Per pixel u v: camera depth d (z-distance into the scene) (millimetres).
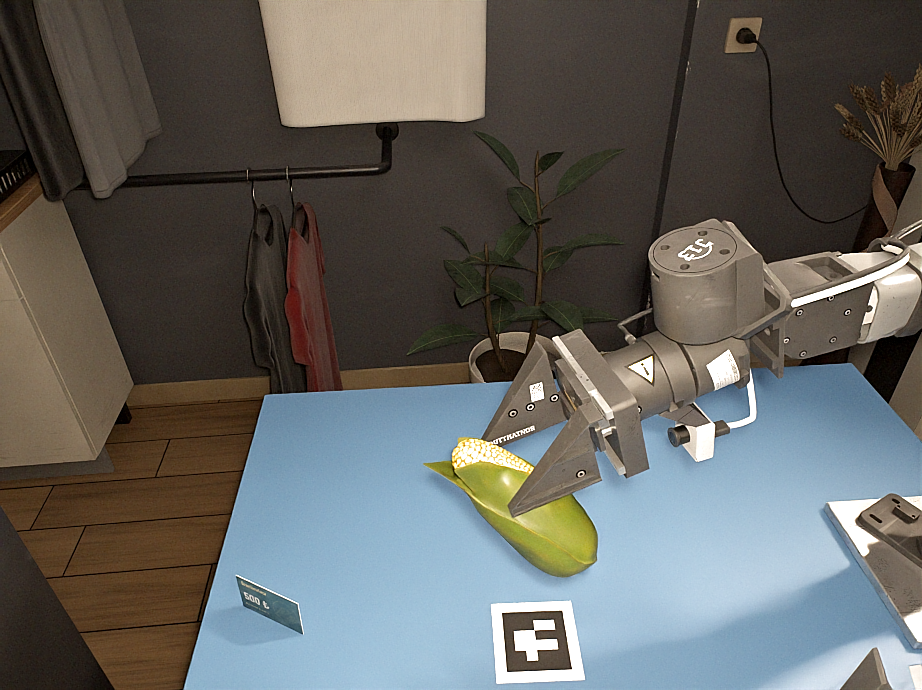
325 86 1554
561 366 491
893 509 849
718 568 814
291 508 901
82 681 846
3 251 1550
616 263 2132
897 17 1775
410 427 1028
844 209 2096
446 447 991
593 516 882
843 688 337
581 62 1766
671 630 749
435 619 765
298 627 748
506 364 1988
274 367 1626
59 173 1340
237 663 726
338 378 2118
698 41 1706
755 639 739
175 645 1561
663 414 518
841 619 757
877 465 949
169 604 1649
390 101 1594
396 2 1475
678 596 784
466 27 1499
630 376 482
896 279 484
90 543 1803
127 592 1678
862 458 960
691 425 529
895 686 695
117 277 1999
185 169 1832
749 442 990
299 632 753
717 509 888
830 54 1815
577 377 477
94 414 1924
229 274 2027
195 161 1822
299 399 1086
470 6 1480
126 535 1823
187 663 1525
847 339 509
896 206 1811
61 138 1346
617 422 455
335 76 1545
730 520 873
